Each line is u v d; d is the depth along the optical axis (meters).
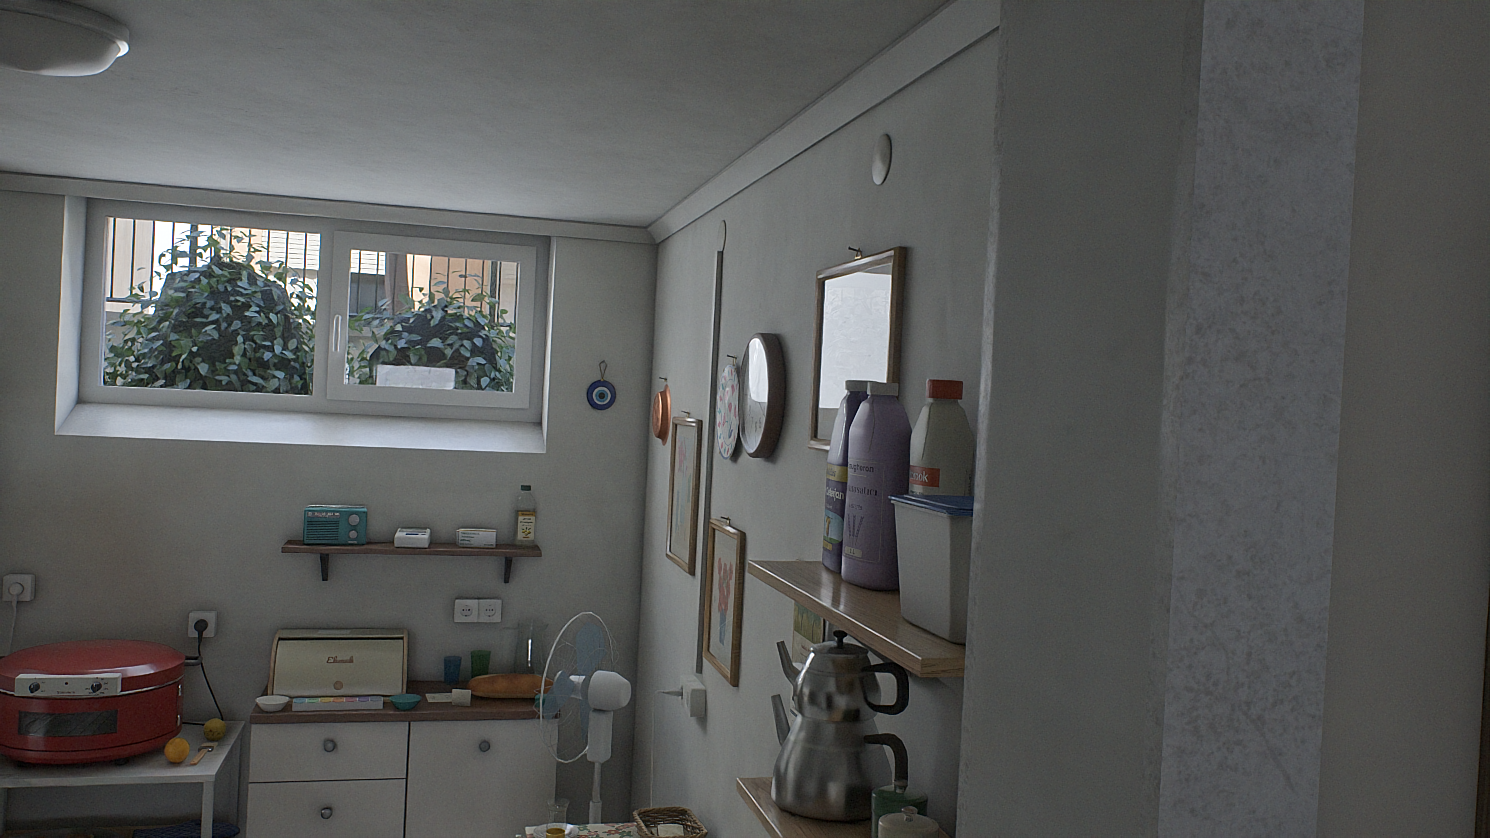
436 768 3.685
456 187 3.514
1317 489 0.467
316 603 3.945
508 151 2.938
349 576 3.969
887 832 1.470
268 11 1.908
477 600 4.036
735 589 2.849
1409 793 0.496
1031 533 0.559
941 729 1.727
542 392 4.346
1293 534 0.465
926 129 1.885
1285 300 0.461
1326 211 0.464
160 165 3.397
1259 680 0.462
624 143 2.774
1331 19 0.463
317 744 3.595
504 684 3.823
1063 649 0.526
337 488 3.952
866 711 1.739
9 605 3.720
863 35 1.874
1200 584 0.455
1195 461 0.453
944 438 1.510
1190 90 0.455
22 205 3.700
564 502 4.139
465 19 1.896
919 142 1.911
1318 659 0.469
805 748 1.736
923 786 1.780
